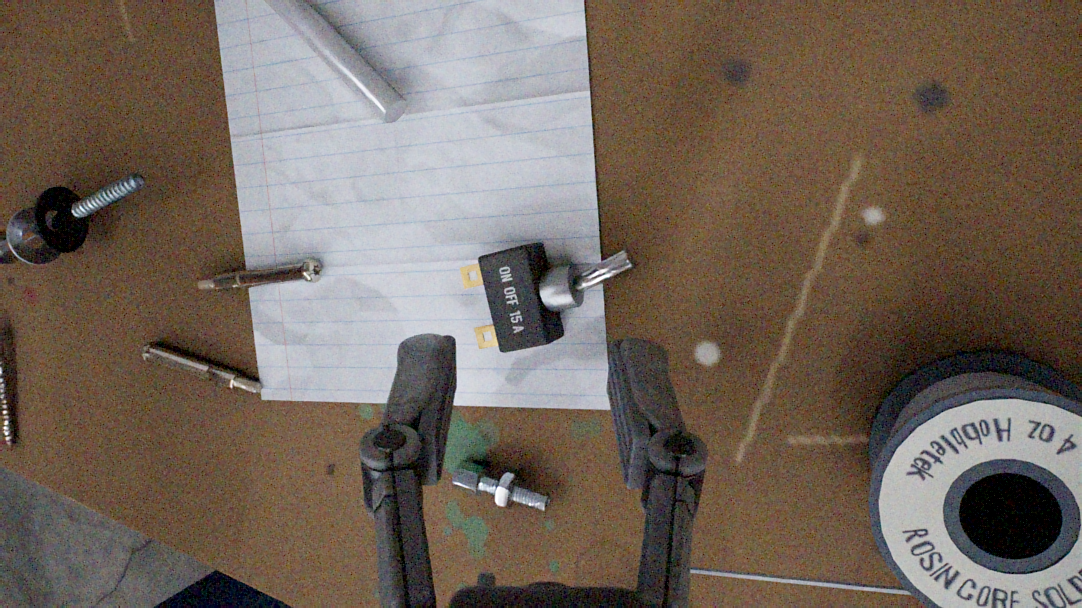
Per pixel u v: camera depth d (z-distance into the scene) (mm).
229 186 267
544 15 218
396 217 244
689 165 209
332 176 251
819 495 209
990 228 185
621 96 214
